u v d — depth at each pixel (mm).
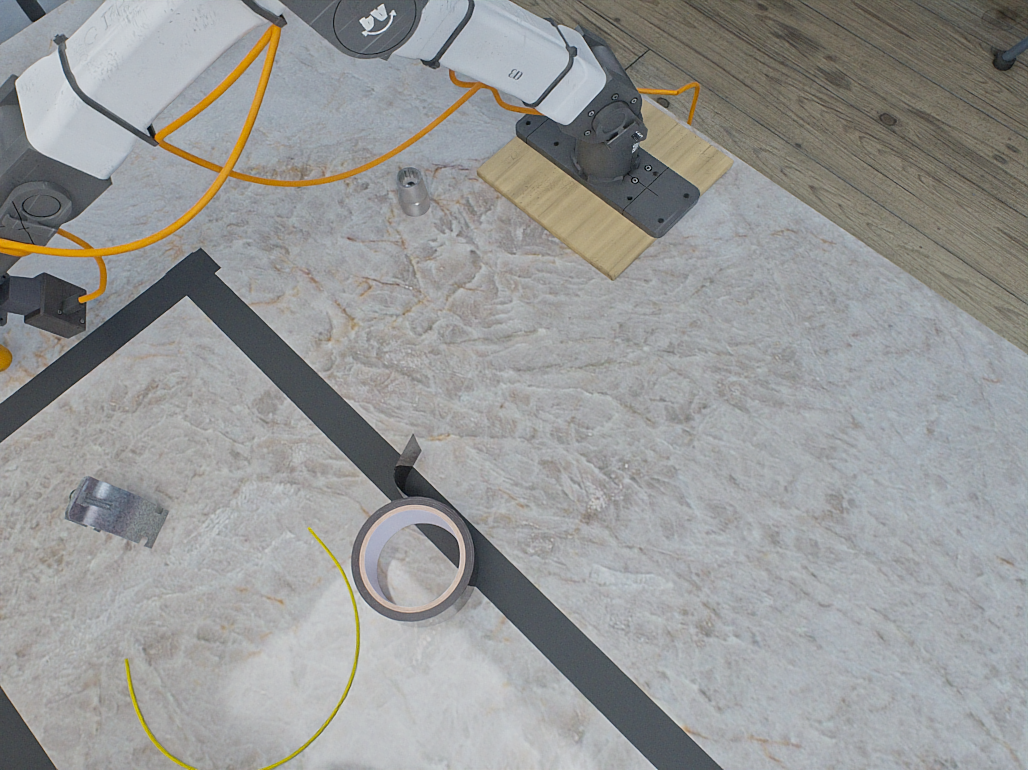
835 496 667
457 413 710
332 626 642
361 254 781
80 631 648
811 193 1741
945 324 726
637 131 700
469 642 633
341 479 690
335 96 862
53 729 619
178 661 636
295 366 735
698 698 610
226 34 471
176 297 769
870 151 1779
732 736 598
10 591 663
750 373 714
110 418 722
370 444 702
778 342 725
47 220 520
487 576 652
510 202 798
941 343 718
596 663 622
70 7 932
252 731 613
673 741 598
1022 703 599
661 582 645
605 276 760
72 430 719
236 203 811
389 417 711
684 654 623
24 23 2034
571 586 647
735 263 760
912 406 696
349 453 699
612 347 730
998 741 590
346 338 745
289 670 630
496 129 835
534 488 680
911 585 636
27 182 497
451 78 670
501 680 620
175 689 627
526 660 626
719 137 1811
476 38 554
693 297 747
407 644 634
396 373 728
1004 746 588
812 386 707
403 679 624
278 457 701
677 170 793
